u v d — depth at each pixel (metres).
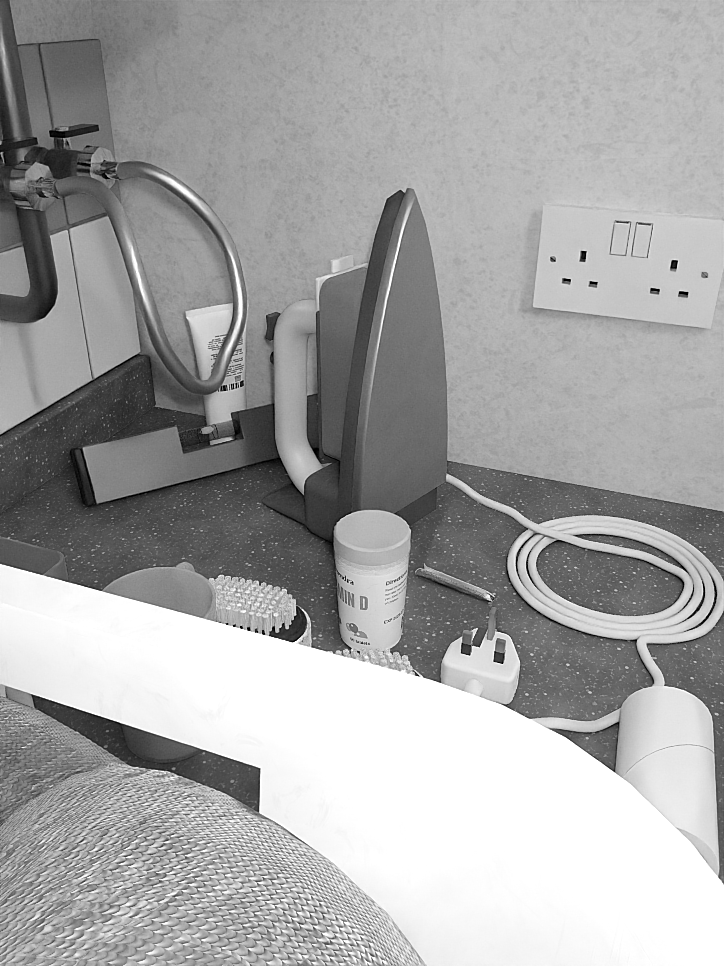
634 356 0.752
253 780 0.516
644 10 0.632
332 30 0.719
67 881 0.178
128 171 0.624
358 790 0.244
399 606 0.599
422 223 0.612
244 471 0.843
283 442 0.775
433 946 0.246
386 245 0.609
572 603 0.654
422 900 0.245
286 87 0.756
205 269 0.871
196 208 0.631
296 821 0.256
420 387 0.678
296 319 0.702
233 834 0.194
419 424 0.695
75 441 0.850
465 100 0.706
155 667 0.257
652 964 0.184
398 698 0.238
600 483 0.820
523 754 0.221
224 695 0.251
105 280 0.866
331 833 0.253
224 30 0.752
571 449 0.815
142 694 0.263
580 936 0.205
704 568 0.694
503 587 0.682
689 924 0.181
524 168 0.714
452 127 0.720
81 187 0.572
